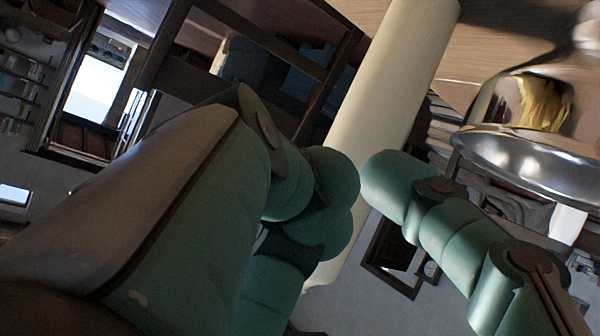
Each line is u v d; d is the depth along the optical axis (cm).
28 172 586.1
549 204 183.9
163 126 5.0
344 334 612.2
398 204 11.3
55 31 519.3
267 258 9.8
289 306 9.7
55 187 616.2
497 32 26.0
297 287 9.9
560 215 49.4
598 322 371.3
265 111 7.1
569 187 25.1
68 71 574.5
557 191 25.5
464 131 18.8
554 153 25.8
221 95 6.0
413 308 537.9
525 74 16.5
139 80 67.5
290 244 10.0
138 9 478.6
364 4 31.3
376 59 24.4
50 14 330.6
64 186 624.3
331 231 10.4
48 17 331.5
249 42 367.4
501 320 7.7
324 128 383.2
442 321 499.6
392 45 24.0
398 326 545.9
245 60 363.9
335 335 624.9
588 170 24.7
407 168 11.6
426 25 23.7
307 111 89.2
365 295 607.2
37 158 588.6
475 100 19.8
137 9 481.3
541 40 24.2
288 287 9.7
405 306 548.5
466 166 118.0
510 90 16.9
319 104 89.4
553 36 23.1
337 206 10.0
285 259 10.0
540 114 15.2
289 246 10.0
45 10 327.1
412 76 23.8
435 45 24.1
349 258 656.1
